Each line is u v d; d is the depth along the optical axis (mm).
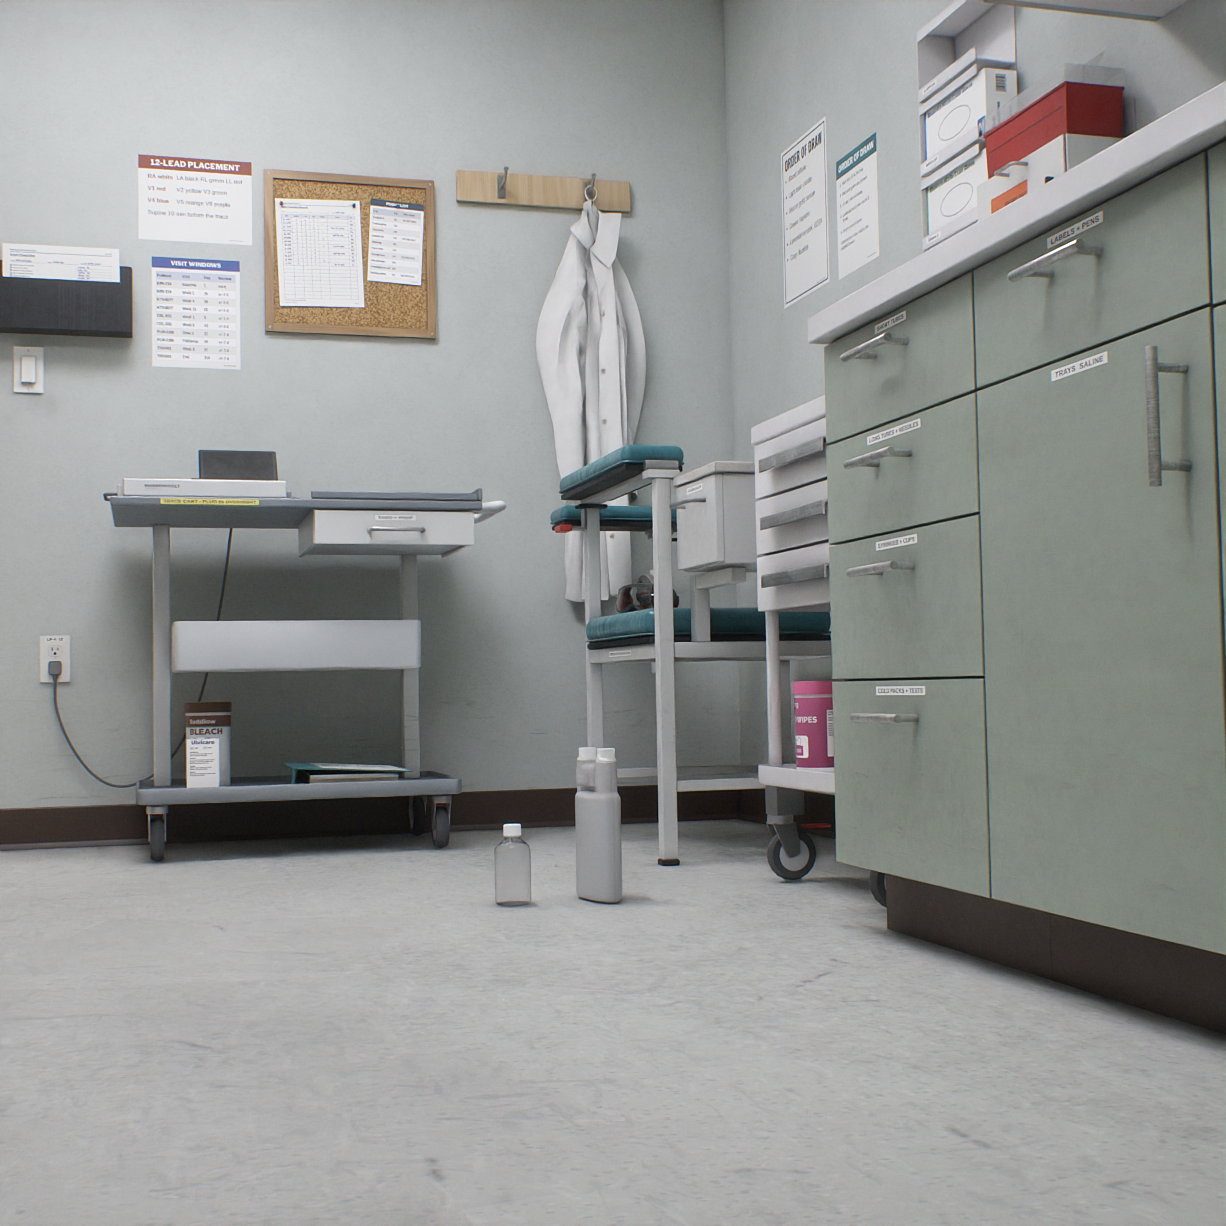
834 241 3781
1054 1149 1246
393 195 4198
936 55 3198
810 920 2474
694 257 4433
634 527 3986
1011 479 1875
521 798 4218
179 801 3491
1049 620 1798
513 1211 1122
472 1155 1259
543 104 4334
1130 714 1651
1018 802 1864
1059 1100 1391
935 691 2058
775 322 4136
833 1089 1442
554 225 4325
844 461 2322
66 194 3978
